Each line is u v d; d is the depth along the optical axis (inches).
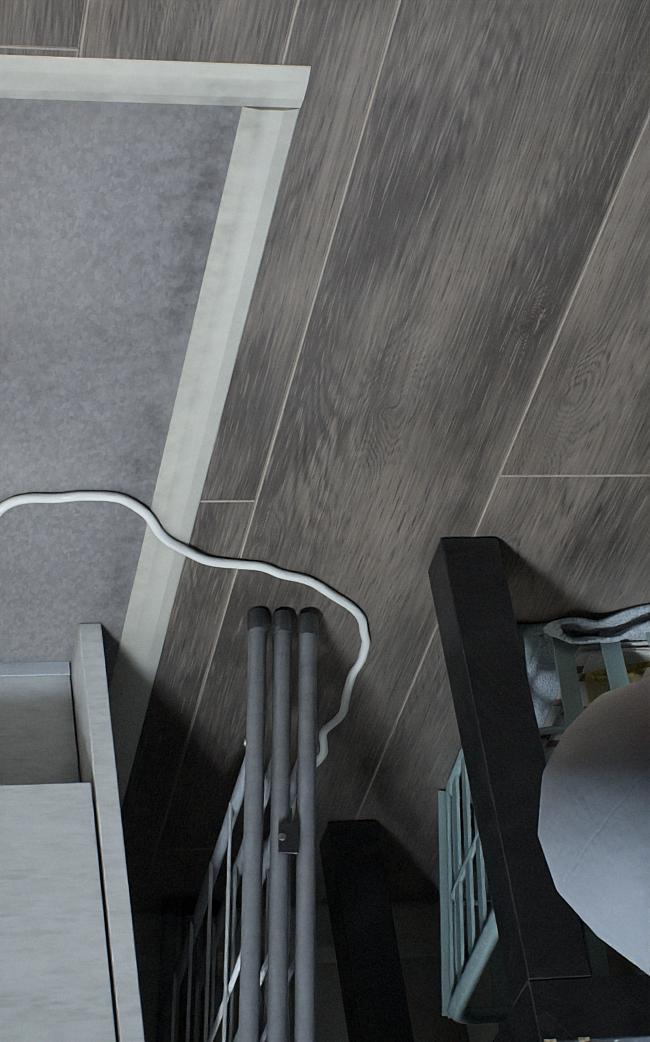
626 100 65.64
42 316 69.55
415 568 83.17
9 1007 74.71
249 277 69.30
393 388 74.67
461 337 73.07
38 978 75.42
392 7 61.63
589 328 73.60
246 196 66.44
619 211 69.35
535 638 87.73
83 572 80.51
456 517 80.97
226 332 71.11
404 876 102.63
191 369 72.37
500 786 76.67
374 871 96.52
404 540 81.66
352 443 76.71
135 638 84.08
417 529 81.23
